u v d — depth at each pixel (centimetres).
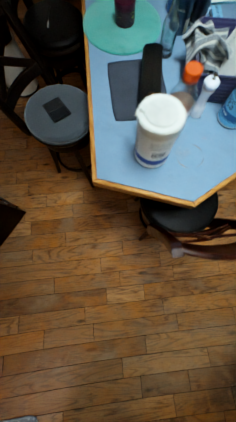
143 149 50.5
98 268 138.7
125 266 139.5
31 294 133.0
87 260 140.0
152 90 58.9
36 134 93.8
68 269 138.0
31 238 143.2
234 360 125.7
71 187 154.7
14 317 129.1
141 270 139.0
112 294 134.2
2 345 124.9
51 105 96.4
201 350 126.5
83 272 137.7
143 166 60.5
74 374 121.6
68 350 124.8
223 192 156.6
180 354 125.6
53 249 141.5
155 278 137.7
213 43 58.0
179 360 124.8
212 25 60.7
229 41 65.2
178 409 118.4
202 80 59.0
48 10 113.6
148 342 127.0
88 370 122.2
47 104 96.5
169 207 84.0
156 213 83.5
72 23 112.0
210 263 141.4
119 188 58.7
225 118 61.9
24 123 95.1
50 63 121.4
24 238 143.1
